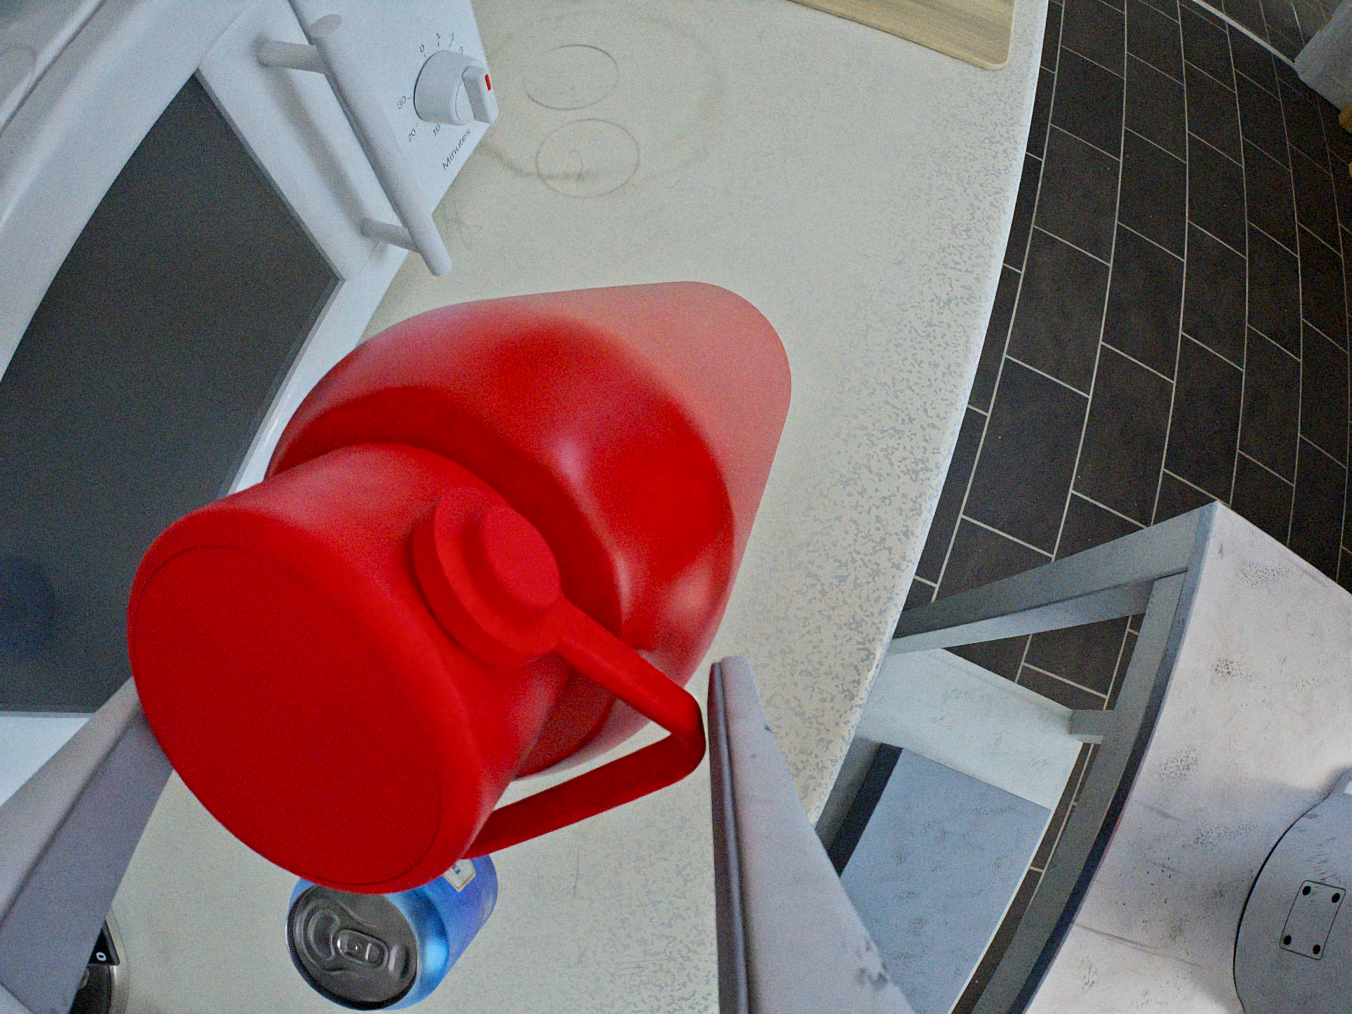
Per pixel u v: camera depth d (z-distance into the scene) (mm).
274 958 340
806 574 384
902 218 430
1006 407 1357
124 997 319
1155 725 330
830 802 1003
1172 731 328
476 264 426
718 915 67
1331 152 1545
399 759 64
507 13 474
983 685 1034
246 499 65
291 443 95
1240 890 304
